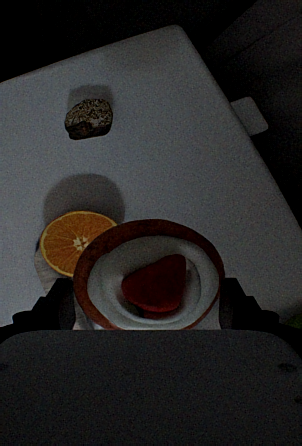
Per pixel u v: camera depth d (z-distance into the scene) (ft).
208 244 0.713
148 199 1.336
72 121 1.180
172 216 1.360
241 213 1.410
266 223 1.435
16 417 0.311
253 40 1.482
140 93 1.289
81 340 0.454
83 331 0.484
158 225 0.703
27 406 0.326
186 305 0.634
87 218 1.204
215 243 1.403
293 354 0.425
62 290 0.654
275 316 0.567
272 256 1.456
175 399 0.334
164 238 0.648
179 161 1.343
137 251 0.633
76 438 0.283
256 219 1.425
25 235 1.268
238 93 1.959
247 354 0.419
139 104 1.293
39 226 1.273
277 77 1.607
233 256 1.423
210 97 1.339
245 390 0.350
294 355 0.424
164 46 1.286
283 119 1.768
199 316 0.668
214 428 0.296
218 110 1.350
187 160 1.348
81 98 1.253
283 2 1.209
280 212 1.442
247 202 1.410
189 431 0.292
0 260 1.260
